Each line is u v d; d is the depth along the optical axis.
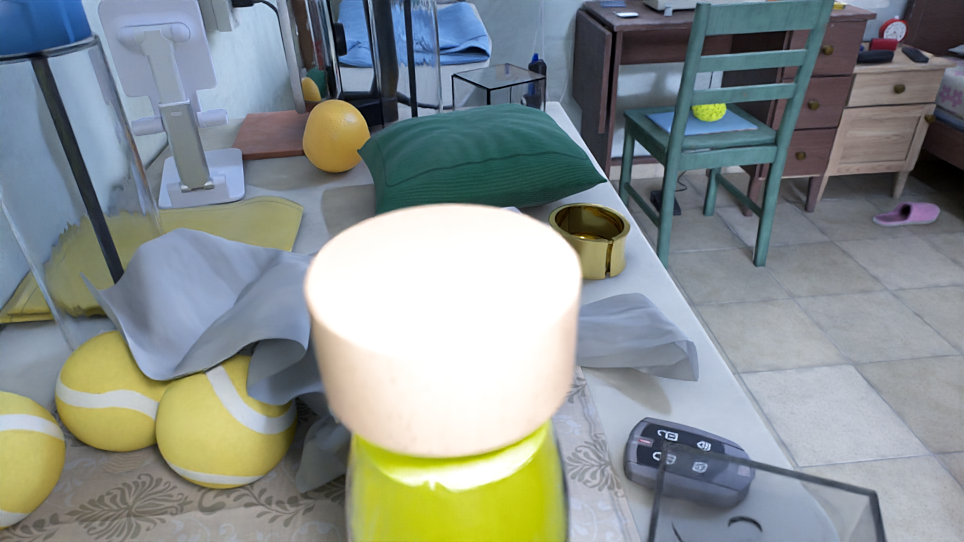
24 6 0.286
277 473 0.340
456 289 0.130
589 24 2.274
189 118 0.576
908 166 2.547
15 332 0.455
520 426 0.131
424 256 0.142
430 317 0.122
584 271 0.494
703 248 2.340
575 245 0.486
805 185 2.776
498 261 0.139
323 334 0.126
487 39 1.365
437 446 0.128
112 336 0.341
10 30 0.286
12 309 0.455
